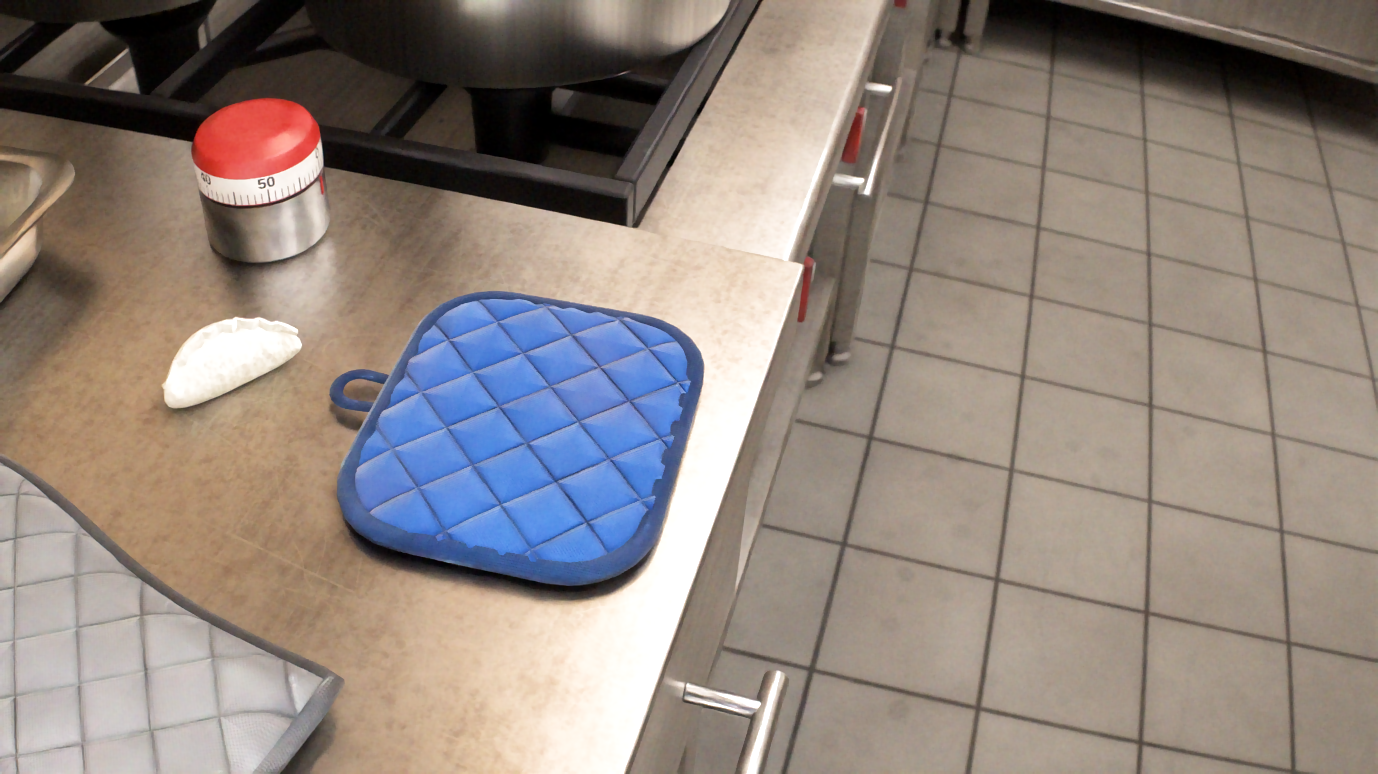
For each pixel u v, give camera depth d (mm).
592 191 642
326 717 406
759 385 542
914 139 2336
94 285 560
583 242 607
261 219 560
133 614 396
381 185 632
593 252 602
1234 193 2303
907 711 1423
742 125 753
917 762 1373
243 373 513
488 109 844
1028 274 2053
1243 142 2454
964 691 1447
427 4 670
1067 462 1738
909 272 2032
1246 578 1598
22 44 739
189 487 475
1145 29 2804
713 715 1404
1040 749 1392
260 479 481
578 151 1053
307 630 431
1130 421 1809
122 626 391
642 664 433
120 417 499
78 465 477
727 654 1467
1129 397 1848
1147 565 1606
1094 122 2448
